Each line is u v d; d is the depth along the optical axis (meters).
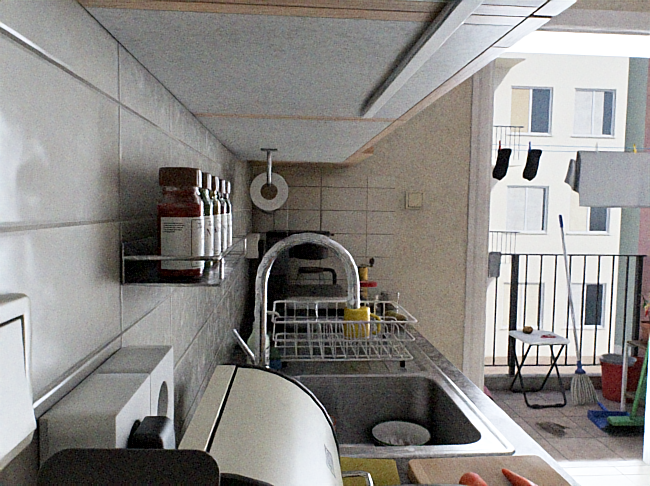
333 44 0.441
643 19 2.310
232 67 0.520
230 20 0.388
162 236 0.482
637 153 3.453
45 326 0.316
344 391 1.294
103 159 0.413
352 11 0.366
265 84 0.590
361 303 1.781
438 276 2.329
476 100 2.281
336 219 2.270
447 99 2.280
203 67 0.522
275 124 0.878
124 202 0.468
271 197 1.293
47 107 0.316
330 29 0.404
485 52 0.459
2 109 0.266
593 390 3.579
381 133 0.970
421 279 2.324
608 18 2.296
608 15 2.300
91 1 0.356
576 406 3.552
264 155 1.422
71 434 0.307
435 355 1.491
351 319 1.552
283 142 1.125
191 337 0.813
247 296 2.015
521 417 3.353
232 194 1.409
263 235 2.251
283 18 0.382
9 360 0.255
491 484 0.754
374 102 0.642
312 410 0.766
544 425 3.227
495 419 1.043
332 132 0.962
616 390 3.636
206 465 0.243
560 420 3.314
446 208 2.311
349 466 0.827
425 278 2.325
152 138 0.563
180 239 0.480
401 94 0.631
